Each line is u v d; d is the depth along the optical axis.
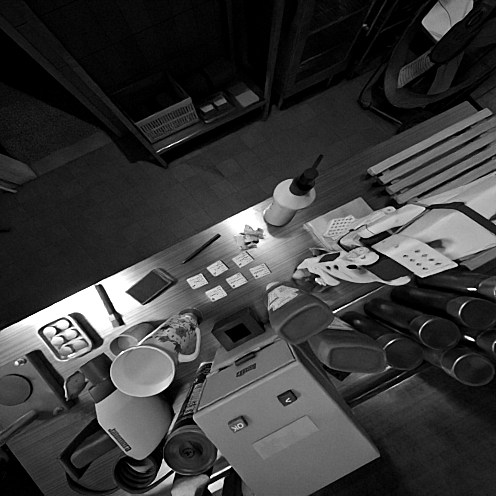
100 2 0.700
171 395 0.314
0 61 1.300
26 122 1.270
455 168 0.314
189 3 0.814
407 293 0.290
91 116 1.272
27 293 1.194
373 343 0.165
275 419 0.177
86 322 0.322
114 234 1.218
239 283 0.325
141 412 0.255
